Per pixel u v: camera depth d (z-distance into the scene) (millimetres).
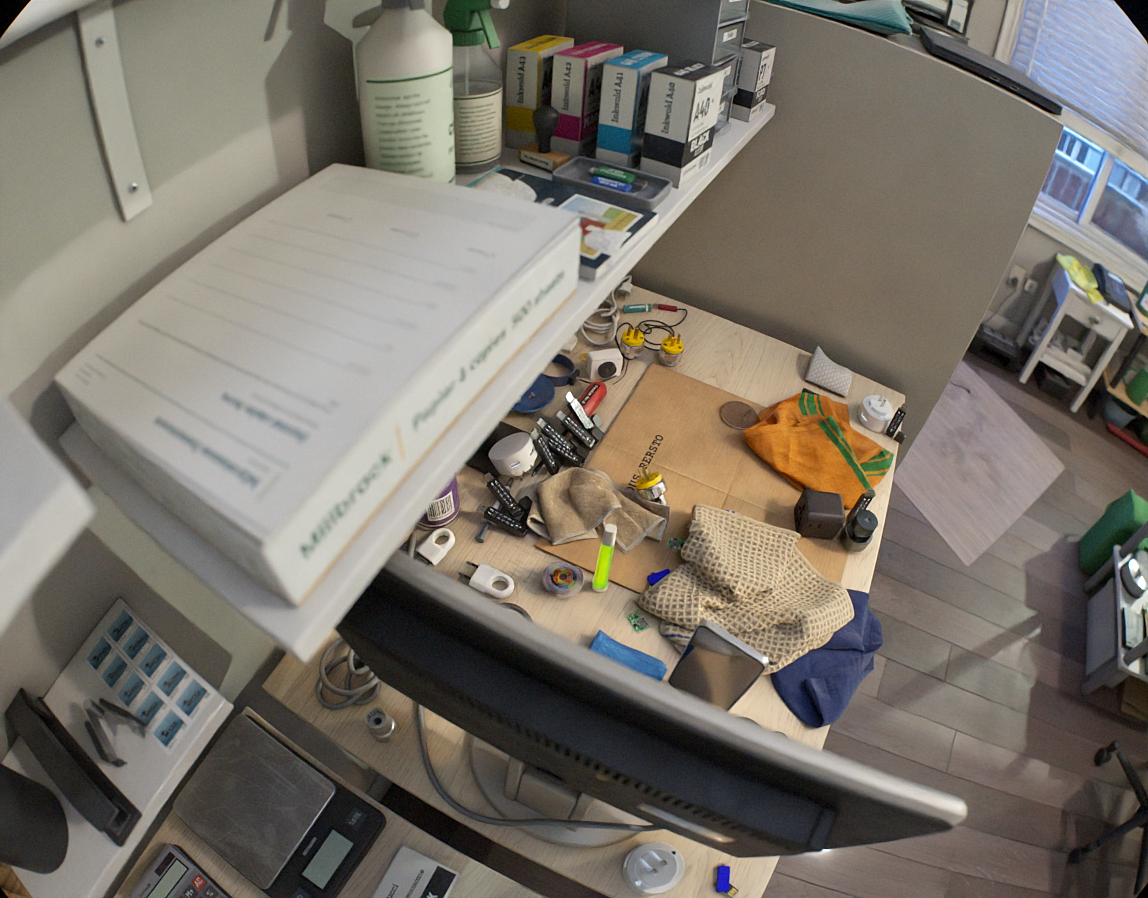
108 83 244
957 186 756
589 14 563
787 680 683
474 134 515
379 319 315
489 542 794
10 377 273
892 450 938
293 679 654
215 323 311
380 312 319
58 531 141
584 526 794
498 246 364
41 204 247
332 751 927
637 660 695
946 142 719
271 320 313
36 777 306
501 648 334
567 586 740
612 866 549
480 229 377
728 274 1086
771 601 735
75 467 350
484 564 760
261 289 332
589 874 542
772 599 738
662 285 1173
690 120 504
